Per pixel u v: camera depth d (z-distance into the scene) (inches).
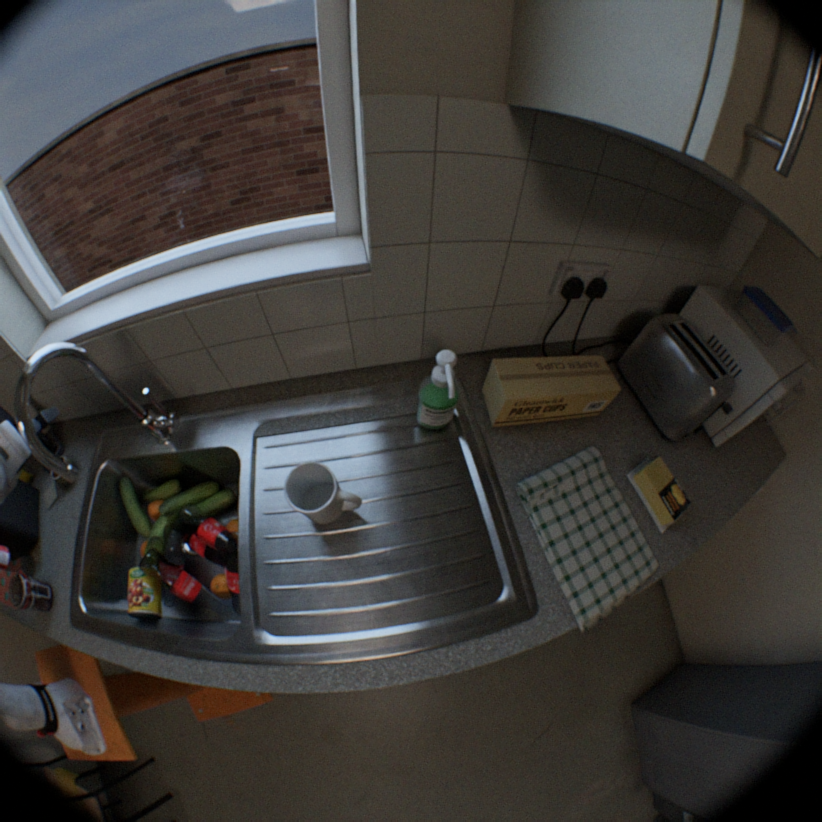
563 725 25.48
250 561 16.16
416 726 28.39
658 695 22.56
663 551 15.35
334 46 10.11
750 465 18.32
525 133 12.29
